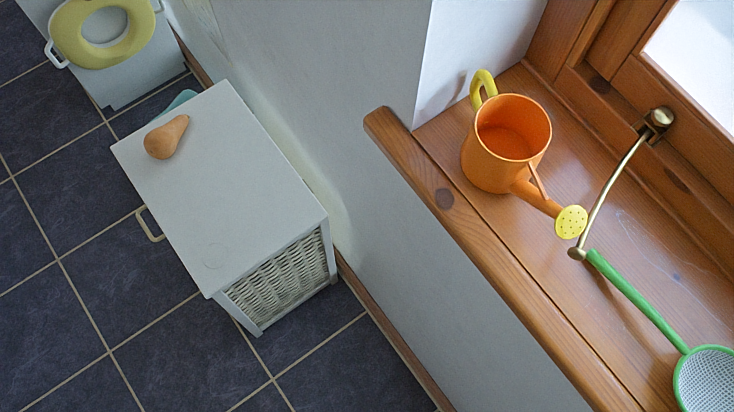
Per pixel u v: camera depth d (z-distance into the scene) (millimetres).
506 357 884
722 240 605
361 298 1751
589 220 570
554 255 629
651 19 545
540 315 606
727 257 613
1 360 1701
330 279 1721
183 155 1283
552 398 809
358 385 1684
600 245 633
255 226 1227
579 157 670
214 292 1178
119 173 1914
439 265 905
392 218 982
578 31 609
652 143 614
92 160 1930
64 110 1996
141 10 1655
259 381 1686
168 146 1233
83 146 1948
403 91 634
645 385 582
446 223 648
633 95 622
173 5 1697
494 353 928
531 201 595
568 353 593
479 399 1234
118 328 1736
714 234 610
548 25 643
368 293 1683
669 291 616
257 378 1689
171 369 1696
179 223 1228
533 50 692
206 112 1322
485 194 653
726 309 609
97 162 1927
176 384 1681
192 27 1631
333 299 1772
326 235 1355
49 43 1561
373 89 708
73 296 1769
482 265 629
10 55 2074
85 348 1715
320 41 771
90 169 1918
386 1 545
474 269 775
